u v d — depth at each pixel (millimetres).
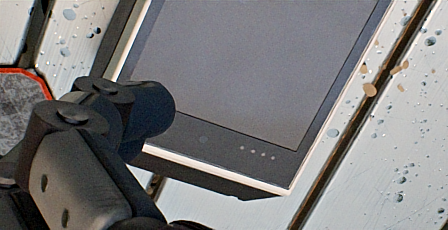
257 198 382
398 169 447
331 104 339
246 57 325
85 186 119
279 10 319
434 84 419
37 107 135
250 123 338
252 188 360
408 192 456
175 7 312
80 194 118
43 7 747
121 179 122
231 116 335
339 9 322
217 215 454
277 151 345
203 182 377
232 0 314
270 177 350
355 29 327
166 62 321
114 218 114
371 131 431
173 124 333
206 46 321
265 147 343
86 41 390
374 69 411
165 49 319
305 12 321
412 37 404
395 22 397
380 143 436
